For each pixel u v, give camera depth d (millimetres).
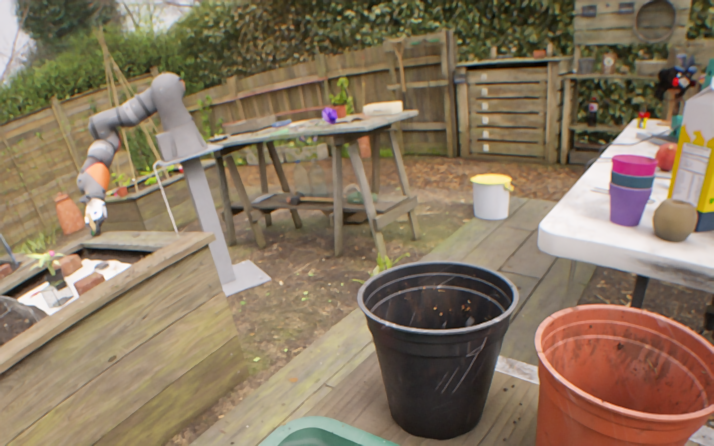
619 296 1703
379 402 373
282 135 2165
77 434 1398
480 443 314
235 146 2647
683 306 1547
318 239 2898
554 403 211
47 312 1517
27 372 1202
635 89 3392
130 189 4394
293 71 4642
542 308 1755
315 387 1715
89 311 1249
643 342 225
